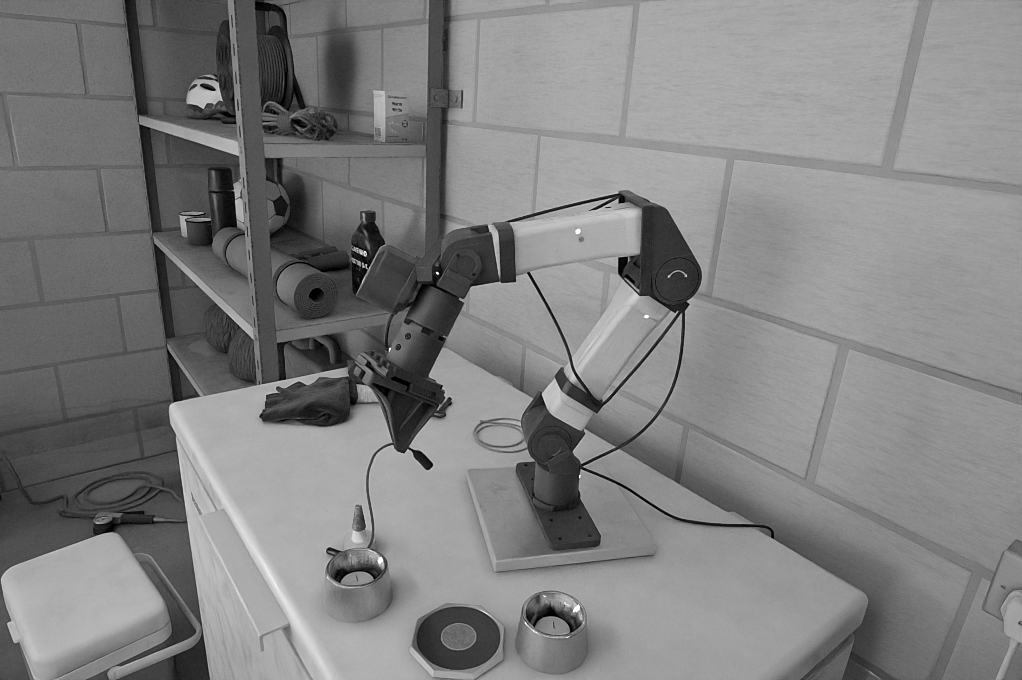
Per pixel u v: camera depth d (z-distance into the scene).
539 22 1.243
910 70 0.762
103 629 1.325
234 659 1.091
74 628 1.322
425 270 0.751
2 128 1.988
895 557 0.869
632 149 1.116
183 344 2.386
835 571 0.942
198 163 2.360
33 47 1.973
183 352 2.315
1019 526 0.748
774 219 0.929
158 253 2.331
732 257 0.994
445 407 1.214
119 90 2.145
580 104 1.194
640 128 1.093
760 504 1.027
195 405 1.175
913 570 0.853
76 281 2.236
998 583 0.735
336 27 1.925
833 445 0.915
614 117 1.135
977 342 0.752
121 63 2.125
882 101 0.791
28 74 1.986
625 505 0.927
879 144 0.802
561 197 1.276
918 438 0.822
